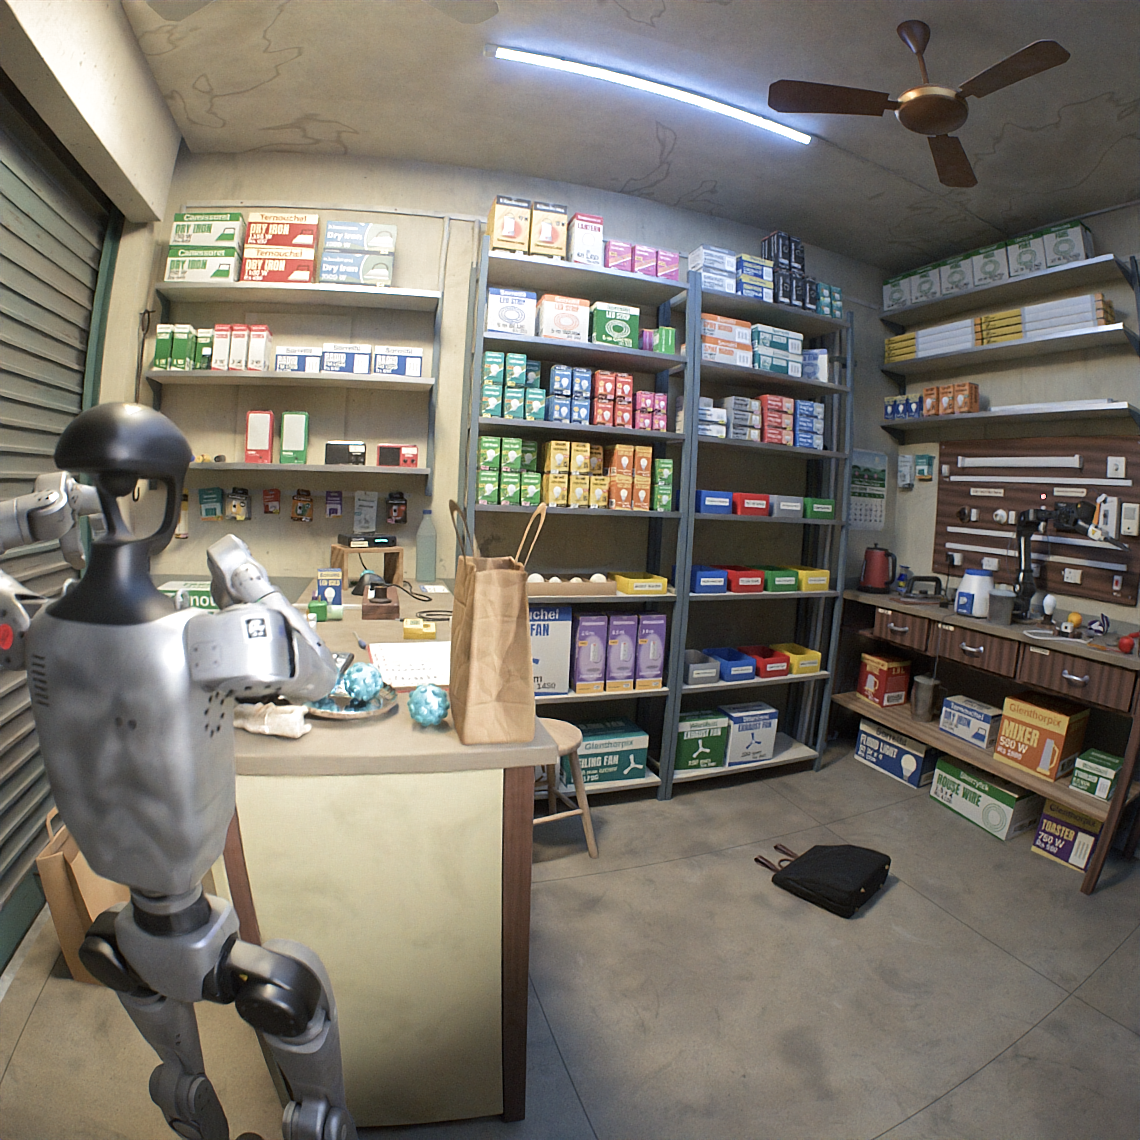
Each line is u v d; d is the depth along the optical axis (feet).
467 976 2.708
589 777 7.565
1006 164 5.290
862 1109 2.760
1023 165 5.178
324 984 1.921
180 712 1.498
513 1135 2.790
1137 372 5.405
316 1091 1.899
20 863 3.747
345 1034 2.535
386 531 7.416
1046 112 4.056
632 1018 3.968
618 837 6.879
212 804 1.639
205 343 6.211
